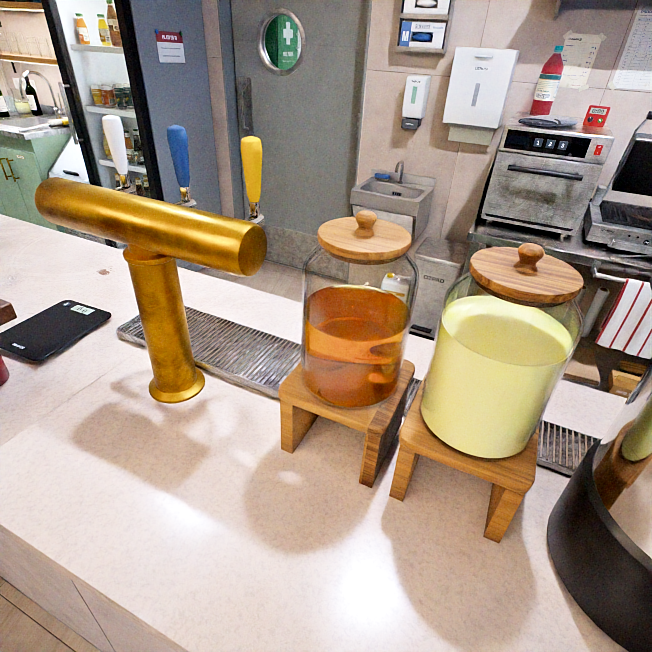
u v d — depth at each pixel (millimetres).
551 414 886
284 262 3400
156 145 2538
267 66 2677
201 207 3049
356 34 2374
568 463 778
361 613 560
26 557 961
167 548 618
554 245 1774
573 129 1681
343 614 558
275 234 3301
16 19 3228
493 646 536
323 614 557
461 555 630
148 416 828
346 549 630
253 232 612
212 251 611
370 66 2330
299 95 2683
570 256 1725
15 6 2824
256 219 717
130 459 743
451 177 2434
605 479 527
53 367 933
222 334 1024
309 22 2448
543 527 674
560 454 775
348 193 2868
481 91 2050
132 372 932
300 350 984
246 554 617
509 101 2134
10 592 1367
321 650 524
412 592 585
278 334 1078
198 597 567
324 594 577
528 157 1719
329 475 735
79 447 759
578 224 1761
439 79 2219
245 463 748
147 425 809
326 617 554
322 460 761
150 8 2253
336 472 741
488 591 590
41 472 713
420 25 2078
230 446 777
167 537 632
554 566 624
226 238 599
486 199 1868
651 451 456
